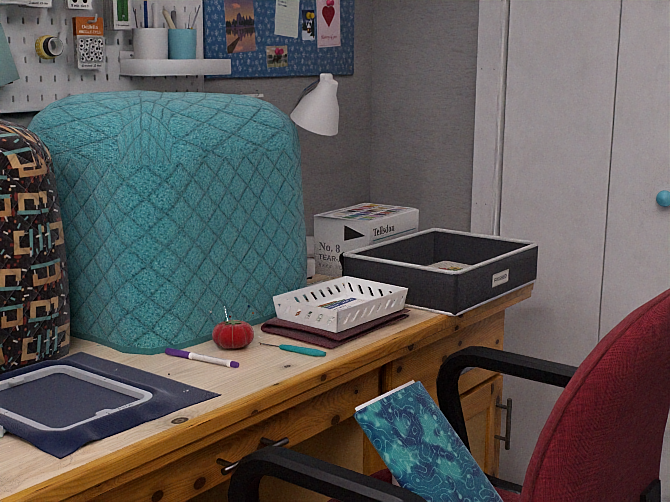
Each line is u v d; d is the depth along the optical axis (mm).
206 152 1559
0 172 1384
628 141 2277
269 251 1707
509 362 1582
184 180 1523
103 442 1194
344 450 1772
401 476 1386
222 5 2155
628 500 1191
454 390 1681
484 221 2525
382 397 1479
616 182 2312
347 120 2623
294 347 1553
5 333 1412
